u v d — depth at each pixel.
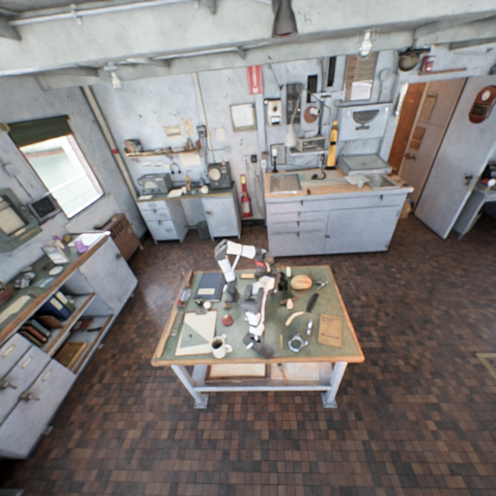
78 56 0.838
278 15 0.666
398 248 3.119
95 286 2.206
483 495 1.278
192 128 3.065
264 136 3.022
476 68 2.603
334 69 2.519
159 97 2.852
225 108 2.913
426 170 3.574
